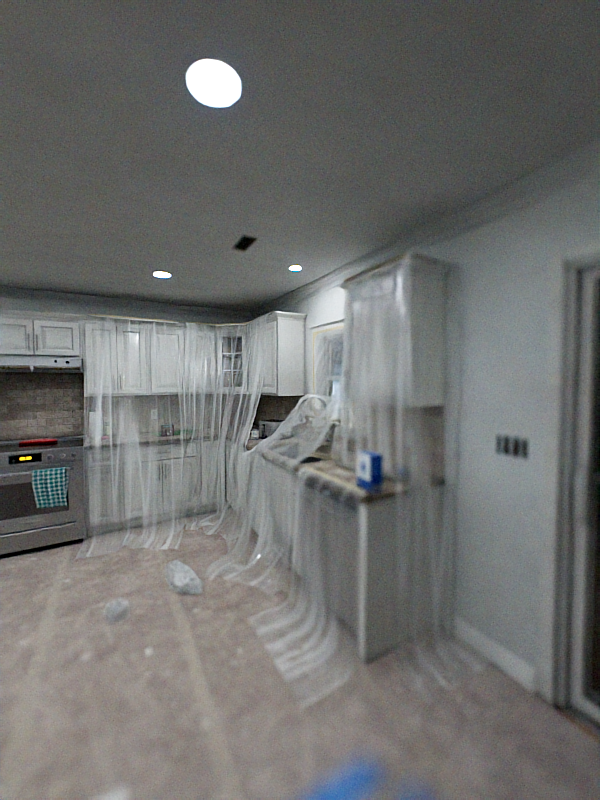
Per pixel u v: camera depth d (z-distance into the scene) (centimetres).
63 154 137.2
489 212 174.4
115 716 152.8
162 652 188.8
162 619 215.1
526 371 163.9
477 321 184.9
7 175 150.9
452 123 121.6
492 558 181.0
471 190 164.6
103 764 133.6
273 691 164.8
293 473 244.7
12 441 335.5
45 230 205.7
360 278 216.1
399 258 186.1
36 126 122.1
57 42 92.0
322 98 110.6
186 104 112.8
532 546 163.6
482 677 172.0
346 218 192.3
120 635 201.7
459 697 161.2
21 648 192.1
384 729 146.5
